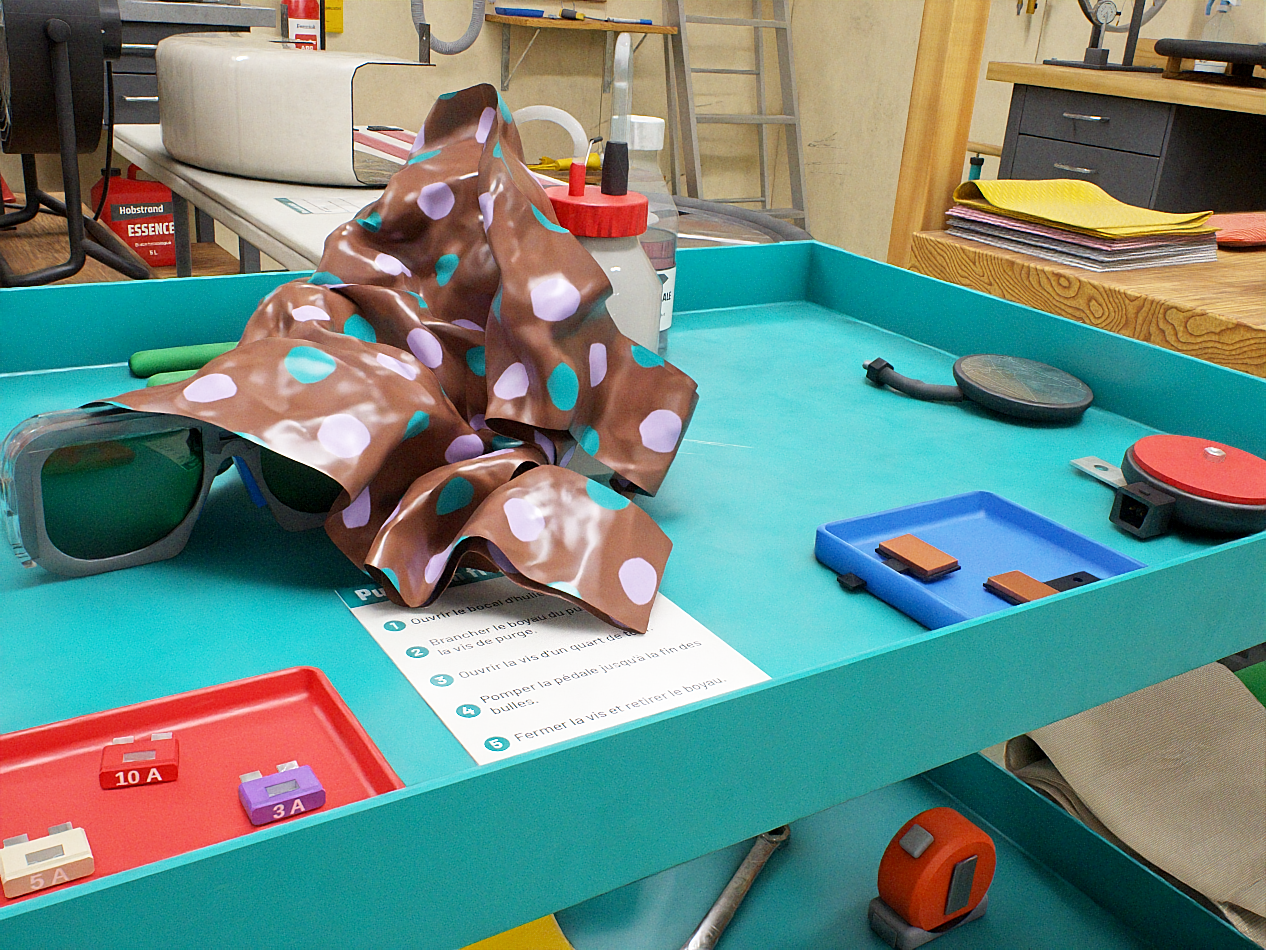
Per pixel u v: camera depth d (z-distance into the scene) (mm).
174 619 407
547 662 396
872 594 460
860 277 849
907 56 4136
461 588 440
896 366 756
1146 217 947
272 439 397
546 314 435
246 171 1577
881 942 710
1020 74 3030
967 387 673
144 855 295
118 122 2944
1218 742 1186
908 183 996
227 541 464
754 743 313
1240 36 3166
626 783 293
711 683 391
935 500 516
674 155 4234
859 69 4334
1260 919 990
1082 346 703
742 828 323
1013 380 682
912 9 4087
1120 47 3460
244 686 353
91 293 632
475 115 537
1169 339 807
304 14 3530
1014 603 452
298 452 398
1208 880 1011
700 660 404
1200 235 945
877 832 804
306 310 486
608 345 481
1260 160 2973
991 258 923
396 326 500
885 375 705
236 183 1558
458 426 449
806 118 4603
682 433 487
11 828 301
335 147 1544
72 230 1450
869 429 640
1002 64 3071
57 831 295
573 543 419
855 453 604
